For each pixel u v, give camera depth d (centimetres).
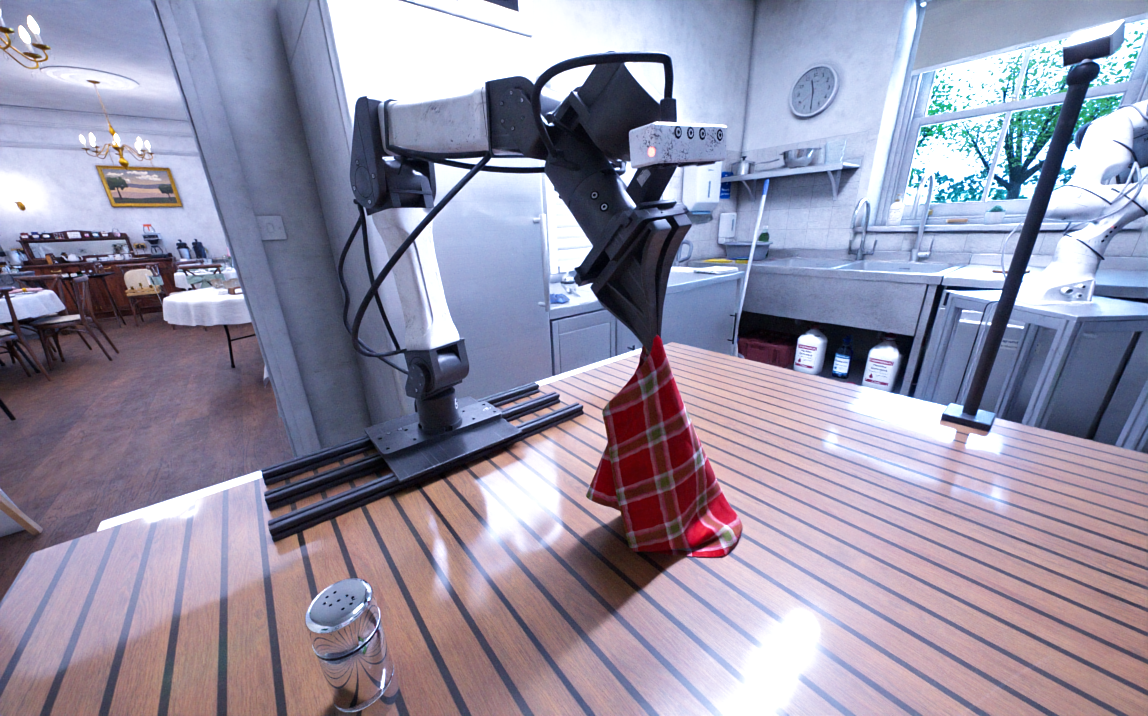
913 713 28.6
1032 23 203.5
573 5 202.6
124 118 662.4
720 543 43.3
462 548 45.0
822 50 265.8
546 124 35.5
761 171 313.1
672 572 40.8
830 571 40.2
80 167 655.9
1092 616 34.8
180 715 30.3
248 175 142.1
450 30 110.7
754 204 323.6
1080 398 173.0
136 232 711.5
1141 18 179.9
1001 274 194.9
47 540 173.1
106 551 46.6
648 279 35.2
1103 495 49.1
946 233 240.2
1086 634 33.4
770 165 307.4
